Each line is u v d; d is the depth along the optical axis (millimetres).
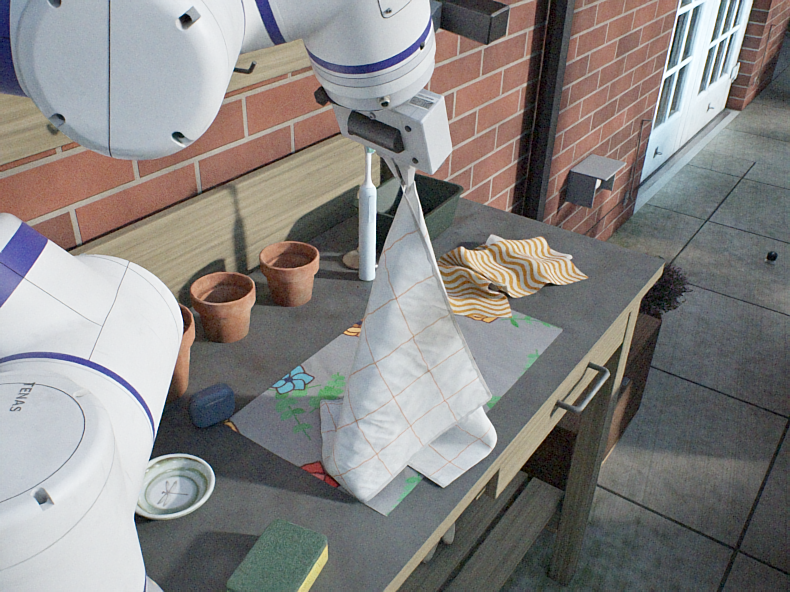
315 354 1096
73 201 1048
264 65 1183
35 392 561
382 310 800
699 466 2134
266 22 518
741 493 2052
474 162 2002
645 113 3114
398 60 567
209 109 394
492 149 2064
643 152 3281
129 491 581
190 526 828
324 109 1425
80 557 515
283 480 890
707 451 2185
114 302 687
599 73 2534
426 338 821
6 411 543
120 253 1074
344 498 869
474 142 1964
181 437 945
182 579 771
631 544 1896
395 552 808
